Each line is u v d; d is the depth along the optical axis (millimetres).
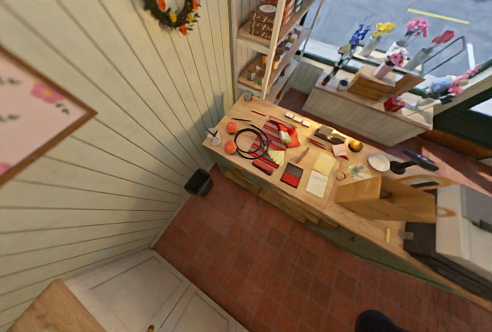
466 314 1235
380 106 1641
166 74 645
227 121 966
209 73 896
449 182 438
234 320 1130
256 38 856
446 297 1283
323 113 2053
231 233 1494
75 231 637
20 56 318
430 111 1611
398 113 1598
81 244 698
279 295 1286
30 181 432
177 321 841
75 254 696
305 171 816
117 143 605
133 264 1036
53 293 636
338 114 1942
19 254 498
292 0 848
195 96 889
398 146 1937
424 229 622
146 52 531
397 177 802
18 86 329
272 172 807
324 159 846
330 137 883
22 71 324
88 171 560
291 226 1522
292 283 1322
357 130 1978
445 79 1326
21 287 556
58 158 461
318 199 751
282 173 811
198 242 1460
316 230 1354
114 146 601
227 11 775
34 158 402
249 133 926
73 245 663
